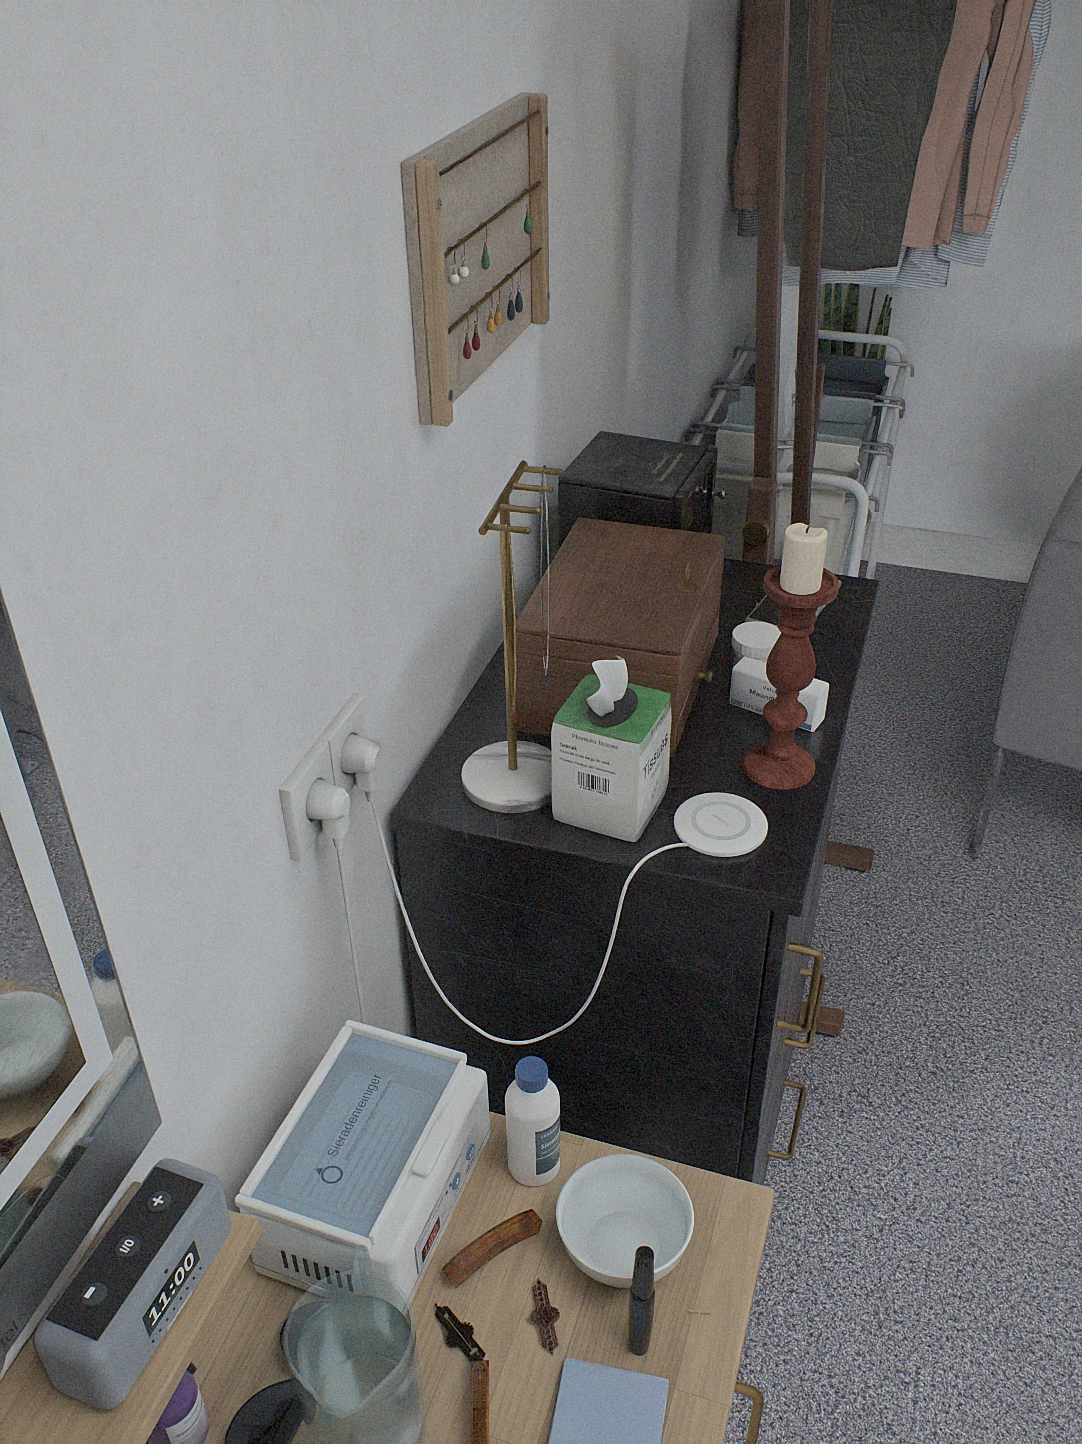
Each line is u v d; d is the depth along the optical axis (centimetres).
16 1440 82.6
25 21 66.4
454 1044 152.0
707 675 146.6
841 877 256.7
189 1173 90.3
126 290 78.2
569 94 150.3
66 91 70.2
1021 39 217.9
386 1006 146.0
